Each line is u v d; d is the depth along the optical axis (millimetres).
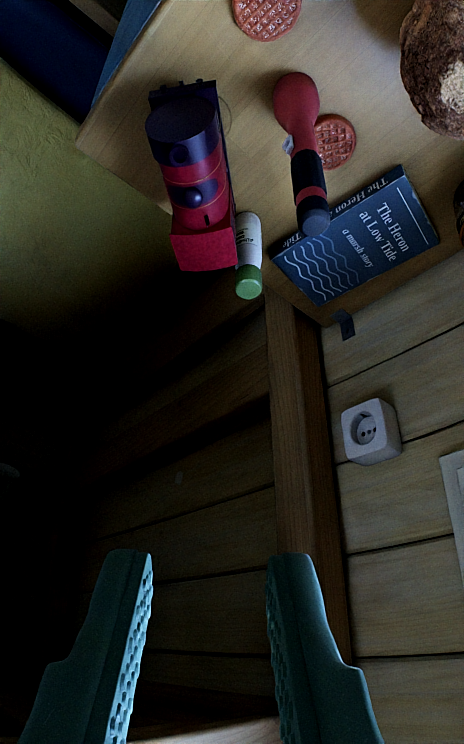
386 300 651
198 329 932
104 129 425
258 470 741
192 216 405
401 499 535
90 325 1032
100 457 1101
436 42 274
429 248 544
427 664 444
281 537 561
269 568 107
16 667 926
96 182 752
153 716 526
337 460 628
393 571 511
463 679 412
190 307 992
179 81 367
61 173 726
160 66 377
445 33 266
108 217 799
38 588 1098
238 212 517
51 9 623
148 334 1259
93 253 850
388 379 605
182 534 843
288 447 602
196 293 1116
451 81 282
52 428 1291
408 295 624
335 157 450
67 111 753
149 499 972
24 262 863
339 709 66
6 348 1270
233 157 457
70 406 1343
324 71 383
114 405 1167
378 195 477
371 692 478
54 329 1065
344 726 63
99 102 405
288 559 104
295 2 329
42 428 1268
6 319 1041
